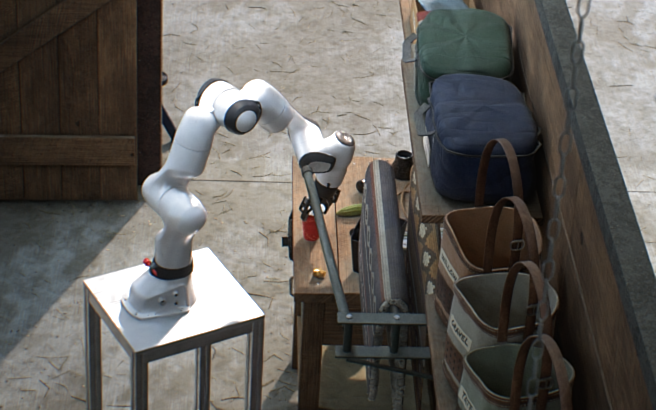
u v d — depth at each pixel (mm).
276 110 5101
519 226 3816
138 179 7356
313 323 5404
